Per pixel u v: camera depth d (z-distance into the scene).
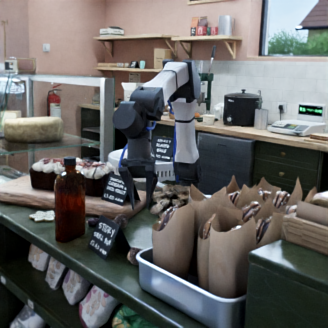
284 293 0.711
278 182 3.250
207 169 3.699
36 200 1.424
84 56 5.422
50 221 1.305
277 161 3.237
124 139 5.257
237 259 0.781
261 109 3.650
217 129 3.574
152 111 1.089
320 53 8.560
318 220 0.771
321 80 3.513
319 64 3.511
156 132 4.196
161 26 4.801
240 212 0.895
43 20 5.002
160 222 0.909
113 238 1.066
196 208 0.955
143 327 0.997
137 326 1.015
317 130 3.340
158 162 1.564
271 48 9.171
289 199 1.022
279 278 0.715
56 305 1.310
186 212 0.905
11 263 1.573
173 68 1.229
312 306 0.676
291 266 0.702
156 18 4.846
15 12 5.100
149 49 4.982
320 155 3.008
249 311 0.768
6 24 5.278
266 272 0.733
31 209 1.411
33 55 4.989
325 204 0.776
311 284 0.671
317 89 3.545
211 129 3.621
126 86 4.813
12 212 1.377
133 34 5.159
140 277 0.924
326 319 0.661
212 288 0.807
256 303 0.755
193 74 1.275
